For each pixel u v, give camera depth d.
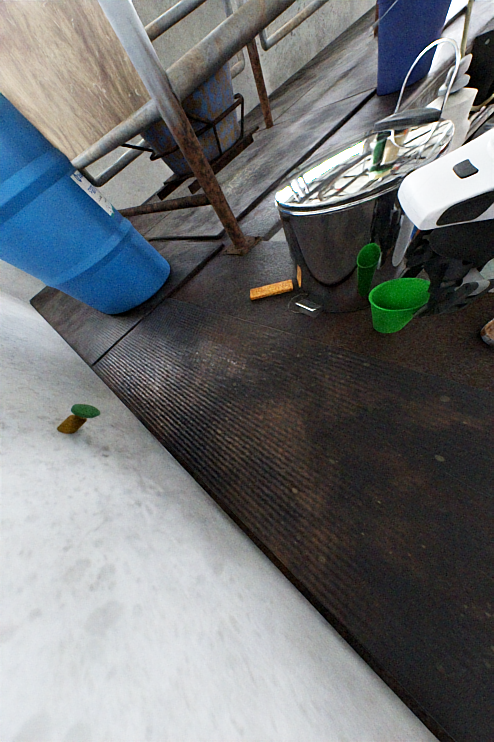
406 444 0.288
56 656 0.128
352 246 0.292
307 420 0.354
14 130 0.422
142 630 0.159
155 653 0.151
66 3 0.372
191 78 0.419
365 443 0.306
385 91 0.898
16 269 1.359
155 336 0.649
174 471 0.388
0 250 0.537
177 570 0.216
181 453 0.415
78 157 0.728
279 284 0.553
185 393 0.488
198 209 1.054
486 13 0.922
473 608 0.206
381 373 0.345
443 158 0.161
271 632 0.205
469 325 0.345
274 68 1.681
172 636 0.165
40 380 0.460
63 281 0.633
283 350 0.441
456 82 0.289
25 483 0.222
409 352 0.361
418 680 0.199
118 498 0.265
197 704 0.138
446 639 0.204
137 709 0.125
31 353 0.586
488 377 0.303
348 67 1.261
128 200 1.537
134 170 1.469
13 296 1.408
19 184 0.443
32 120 0.703
